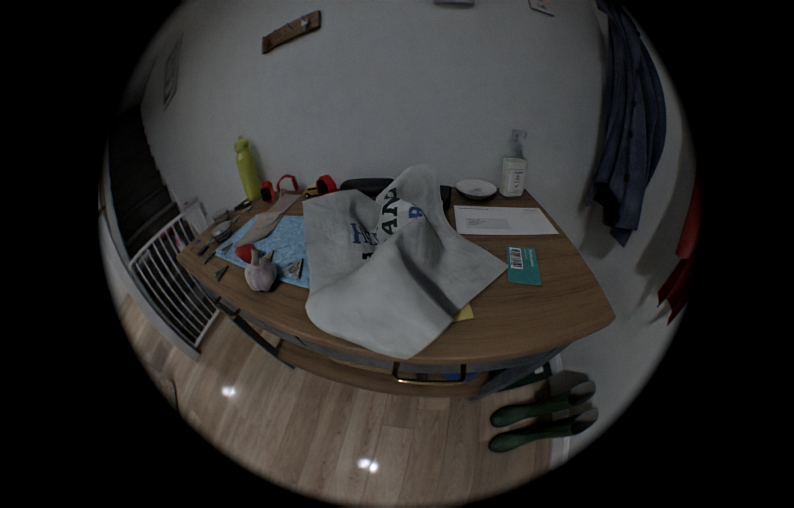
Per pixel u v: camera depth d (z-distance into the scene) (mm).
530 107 395
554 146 427
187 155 653
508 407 404
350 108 478
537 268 236
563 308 164
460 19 311
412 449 316
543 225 328
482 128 453
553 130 406
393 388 505
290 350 620
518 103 398
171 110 498
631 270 245
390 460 261
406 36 361
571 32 220
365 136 513
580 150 406
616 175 251
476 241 315
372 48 387
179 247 743
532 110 397
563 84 329
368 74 426
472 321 186
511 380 283
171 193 863
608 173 285
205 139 583
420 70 406
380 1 305
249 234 357
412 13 321
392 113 473
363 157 544
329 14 330
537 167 469
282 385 550
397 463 245
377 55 397
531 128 422
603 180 301
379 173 560
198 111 507
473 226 354
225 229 339
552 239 287
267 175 624
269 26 335
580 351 366
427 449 310
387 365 244
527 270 238
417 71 408
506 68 359
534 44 296
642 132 142
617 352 171
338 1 305
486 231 336
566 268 220
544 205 519
